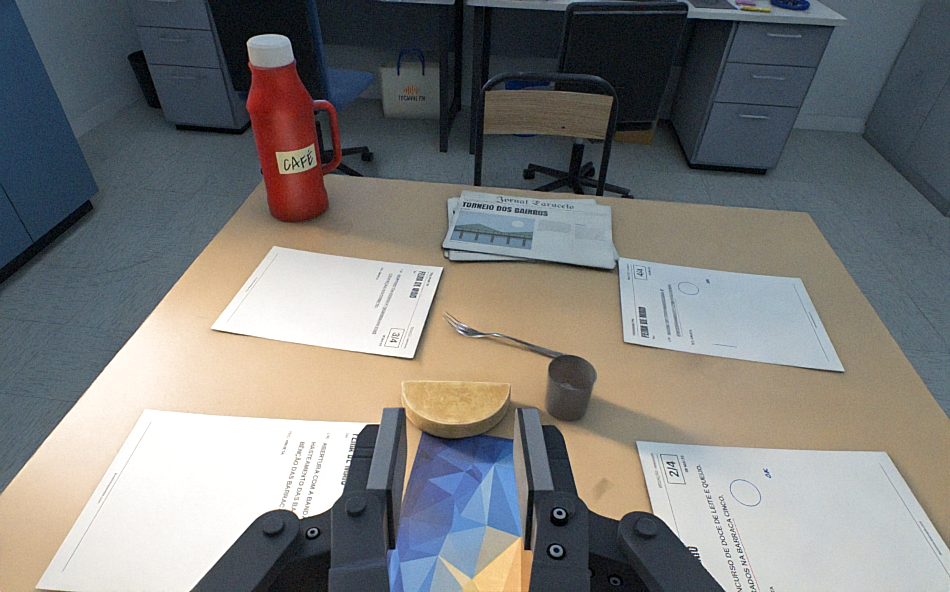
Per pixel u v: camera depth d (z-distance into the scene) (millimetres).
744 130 2671
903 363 781
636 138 3091
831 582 547
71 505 592
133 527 573
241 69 2204
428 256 953
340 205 1075
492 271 924
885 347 805
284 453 646
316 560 131
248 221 1024
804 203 2639
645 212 1081
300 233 998
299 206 1005
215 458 639
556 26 3058
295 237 988
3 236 1965
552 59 3260
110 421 676
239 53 2157
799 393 734
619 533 130
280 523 130
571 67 1952
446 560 553
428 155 2940
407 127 3211
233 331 797
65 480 614
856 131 3297
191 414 684
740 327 830
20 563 545
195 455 641
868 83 3130
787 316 849
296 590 132
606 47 1917
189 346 776
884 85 3126
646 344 795
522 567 550
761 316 850
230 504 596
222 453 644
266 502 599
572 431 680
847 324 842
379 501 138
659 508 599
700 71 2796
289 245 969
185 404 698
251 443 656
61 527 573
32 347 1807
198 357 760
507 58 3288
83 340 1836
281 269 911
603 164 1575
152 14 2673
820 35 2378
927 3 2794
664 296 882
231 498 601
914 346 1901
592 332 816
